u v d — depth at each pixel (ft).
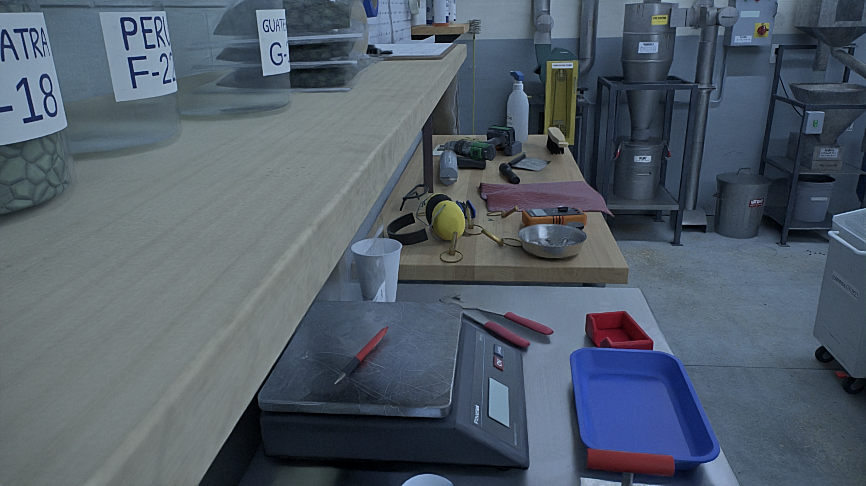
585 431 2.543
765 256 12.368
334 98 1.489
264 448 2.511
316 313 3.087
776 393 8.046
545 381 3.077
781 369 8.567
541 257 4.586
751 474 6.679
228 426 0.415
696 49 13.539
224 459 2.312
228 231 0.597
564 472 2.474
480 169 7.139
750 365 8.678
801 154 12.250
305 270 0.580
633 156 12.937
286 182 0.764
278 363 2.656
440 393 2.422
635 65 12.380
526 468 2.423
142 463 0.313
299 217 0.633
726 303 10.479
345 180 0.767
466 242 4.926
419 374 2.551
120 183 0.777
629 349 3.138
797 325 9.716
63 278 0.498
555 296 3.975
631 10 12.163
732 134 14.067
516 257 4.608
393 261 3.786
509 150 7.687
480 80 14.189
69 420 0.323
